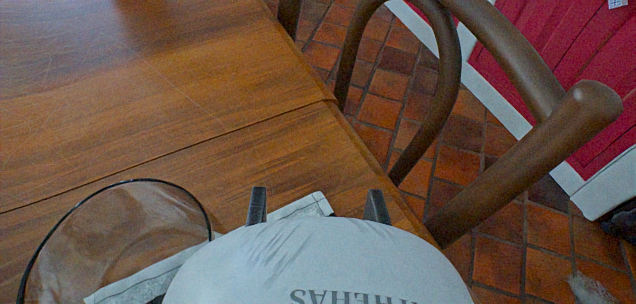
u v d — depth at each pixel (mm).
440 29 323
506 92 1337
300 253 70
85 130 313
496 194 271
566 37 1053
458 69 329
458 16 296
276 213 276
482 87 1427
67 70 354
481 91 1439
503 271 1047
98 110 327
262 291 64
